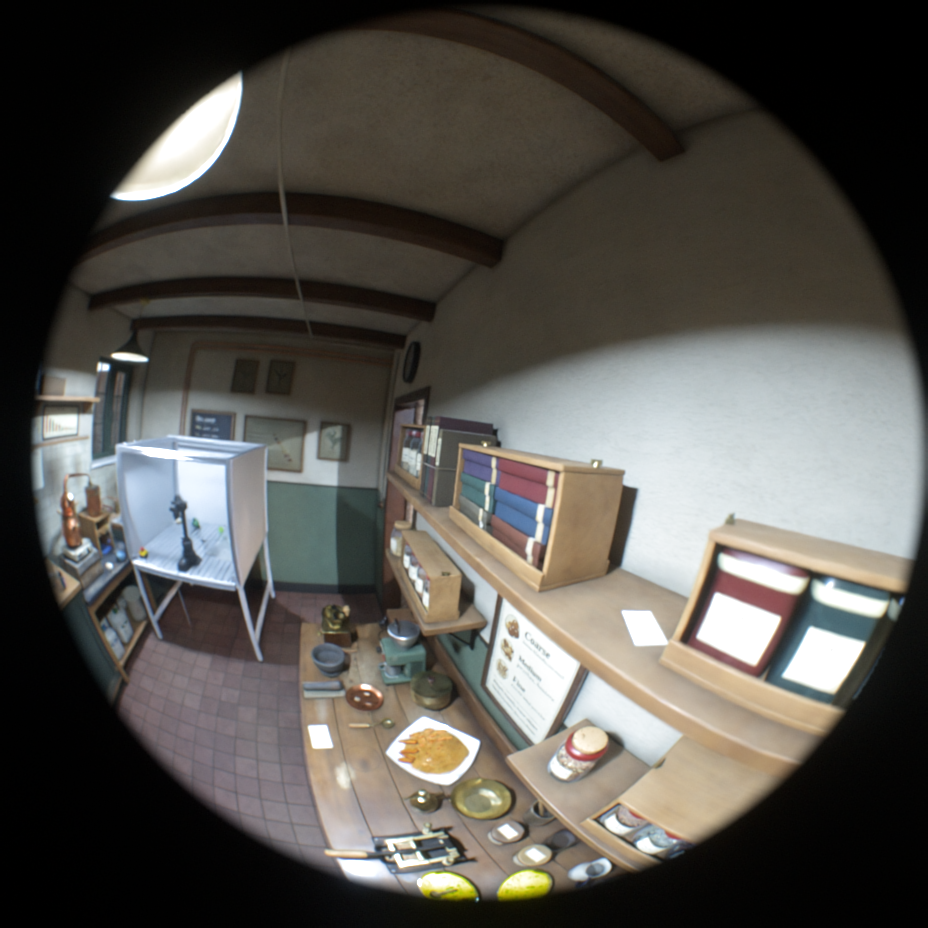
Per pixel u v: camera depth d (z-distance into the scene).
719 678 0.135
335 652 0.945
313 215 0.636
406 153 0.499
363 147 0.447
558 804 0.197
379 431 2.880
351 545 2.839
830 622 0.064
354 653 1.043
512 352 0.853
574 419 0.611
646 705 0.158
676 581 0.359
